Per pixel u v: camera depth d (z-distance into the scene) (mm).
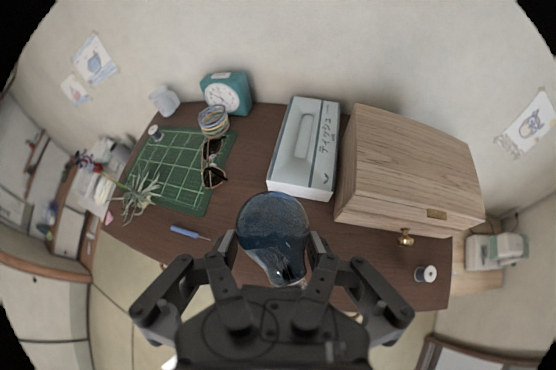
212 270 87
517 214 463
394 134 245
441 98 285
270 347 53
